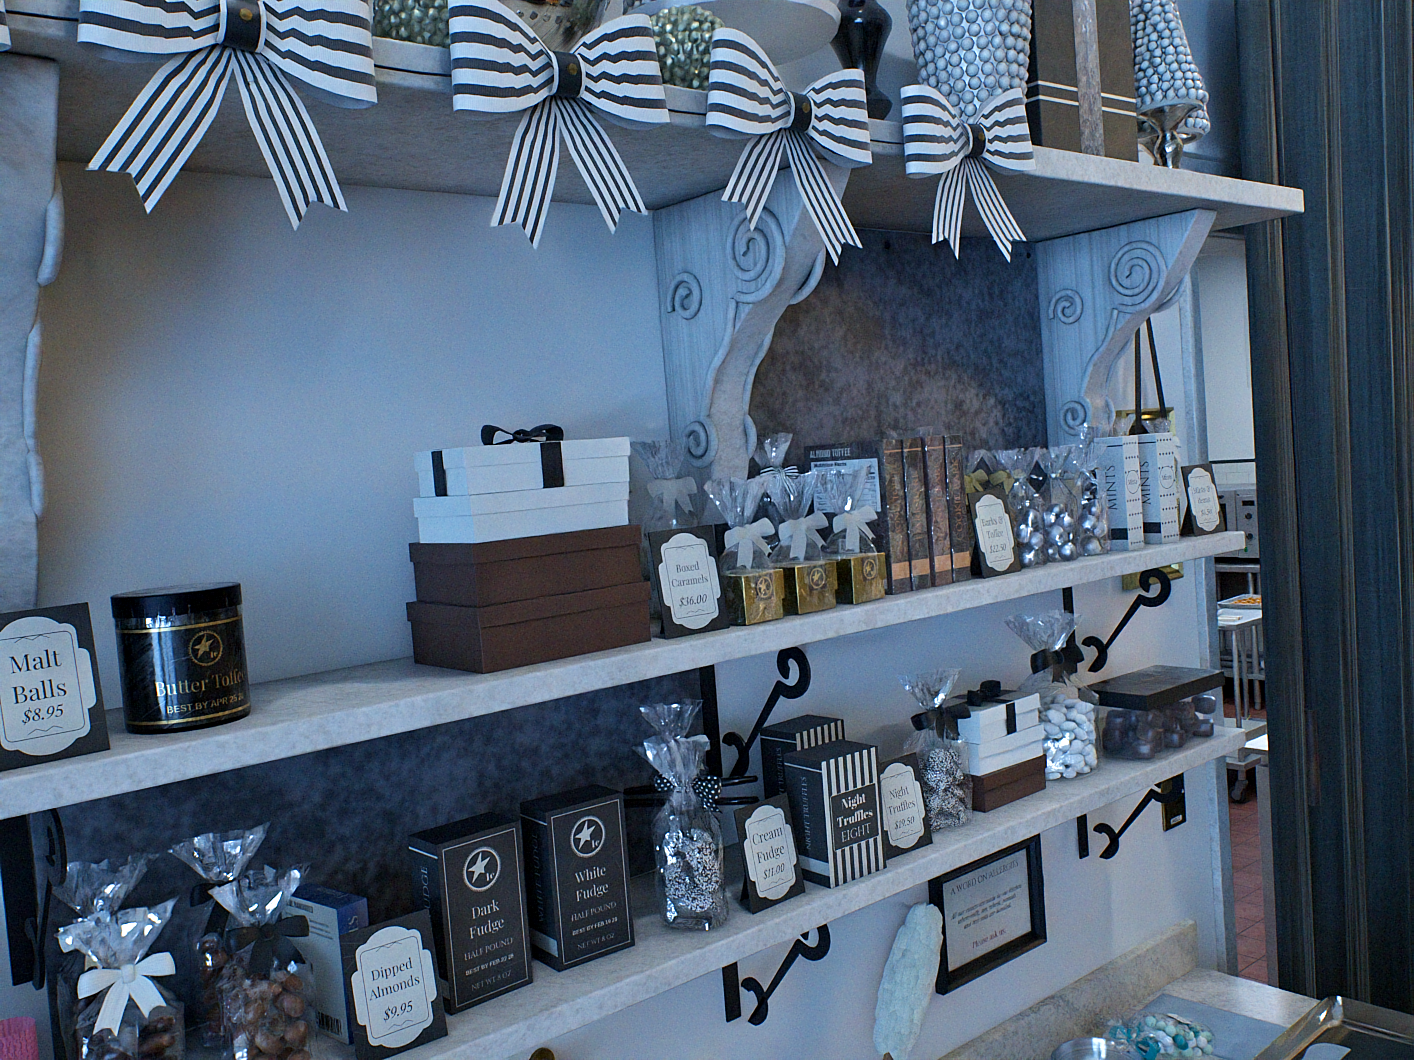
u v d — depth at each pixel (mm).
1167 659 2127
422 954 1040
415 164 1136
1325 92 2151
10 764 838
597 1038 1370
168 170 786
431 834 1103
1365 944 2353
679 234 1393
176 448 1093
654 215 1424
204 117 799
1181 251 1721
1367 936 2424
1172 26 1720
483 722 1277
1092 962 1976
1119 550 1709
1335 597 2207
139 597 917
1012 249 1852
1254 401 2086
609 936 1186
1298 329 2191
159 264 1086
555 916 1151
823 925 1354
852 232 1186
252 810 1125
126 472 1067
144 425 1077
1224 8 2276
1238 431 8373
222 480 1118
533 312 1328
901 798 1421
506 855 1118
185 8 786
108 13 752
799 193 1246
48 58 793
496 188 1257
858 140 1170
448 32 954
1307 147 2164
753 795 1521
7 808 811
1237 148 2225
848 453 1447
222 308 1120
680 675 1441
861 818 1344
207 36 798
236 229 1129
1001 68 1463
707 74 1116
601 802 1182
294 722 934
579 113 994
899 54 1706
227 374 1122
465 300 1277
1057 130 1576
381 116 978
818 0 1227
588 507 1169
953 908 1752
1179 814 2136
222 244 1121
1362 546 2374
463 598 1105
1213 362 8463
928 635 1732
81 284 1046
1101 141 1633
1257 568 7639
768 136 1129
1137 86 1735
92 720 876
